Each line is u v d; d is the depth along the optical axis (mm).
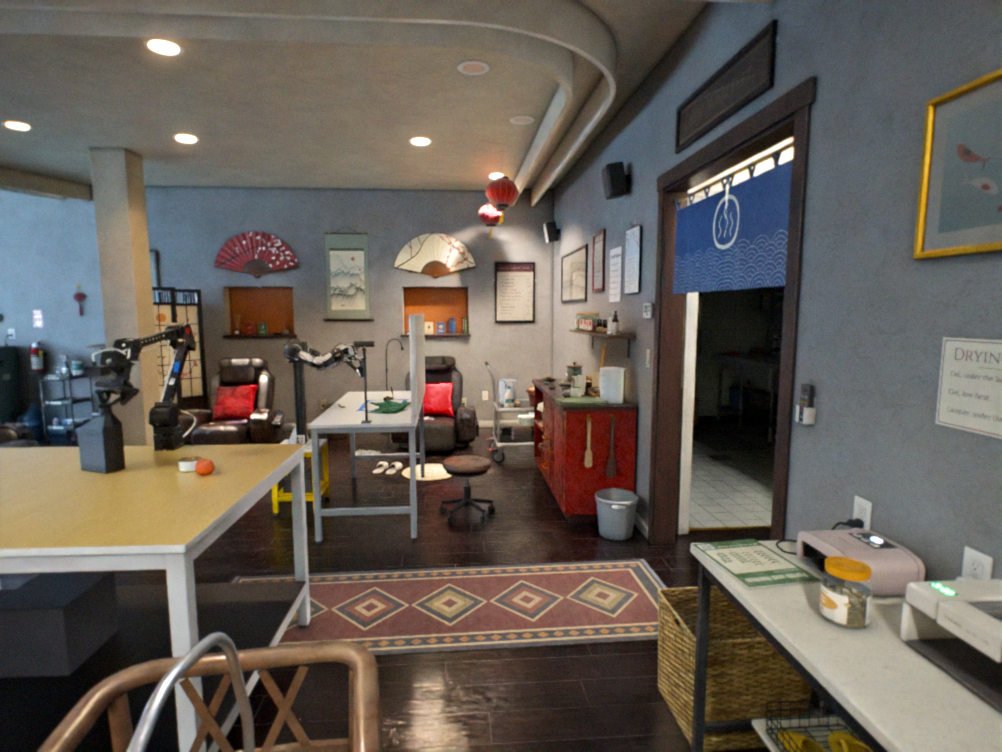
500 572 3158
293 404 6946
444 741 1922
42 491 1881
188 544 1465
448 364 6397
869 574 1258
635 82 3679
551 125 3948
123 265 5145
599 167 4758
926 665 1138
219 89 3706
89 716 981
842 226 1799
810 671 1156
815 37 1922
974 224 1335
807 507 1992
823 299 1895
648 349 3590
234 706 1772
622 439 3821
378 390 7002
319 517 3532
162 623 2221
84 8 2376
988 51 1304
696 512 4104
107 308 5178
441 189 6753
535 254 6947
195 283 6696
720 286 2757
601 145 4687
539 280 6988
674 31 3009
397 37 2704
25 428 5208
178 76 3500
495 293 6947
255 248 6683
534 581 3052
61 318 6633
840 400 1816
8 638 1878
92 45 3091
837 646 1203
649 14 2836
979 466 1337
